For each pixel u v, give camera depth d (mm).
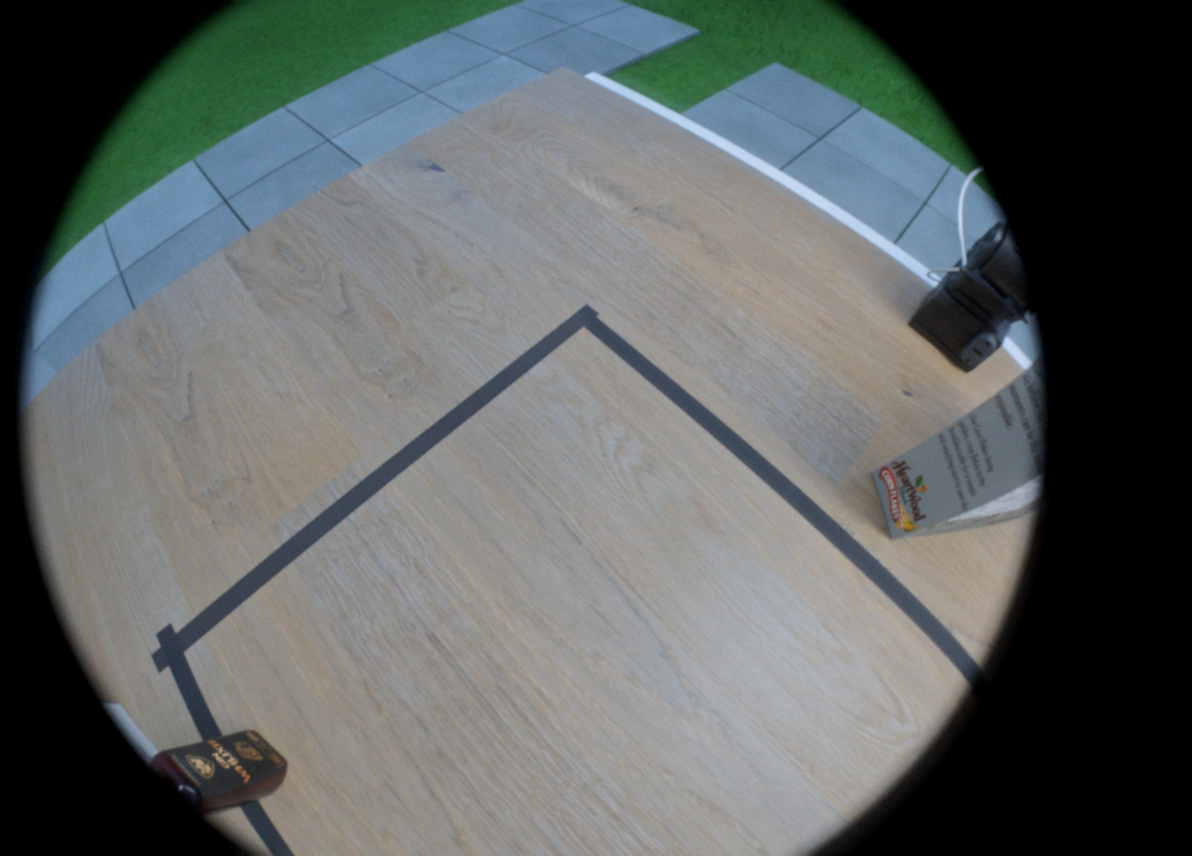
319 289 567
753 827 306
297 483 452
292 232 620
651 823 315
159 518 439
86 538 430
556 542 417
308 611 396
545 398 484
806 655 363
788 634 372
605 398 481
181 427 486
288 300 562
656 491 434
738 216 598
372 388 498
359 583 407
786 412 465
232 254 608
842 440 449
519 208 617
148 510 443
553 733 348
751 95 2200
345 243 603
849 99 2214
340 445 469
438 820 321
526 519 427
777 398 473
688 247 574
